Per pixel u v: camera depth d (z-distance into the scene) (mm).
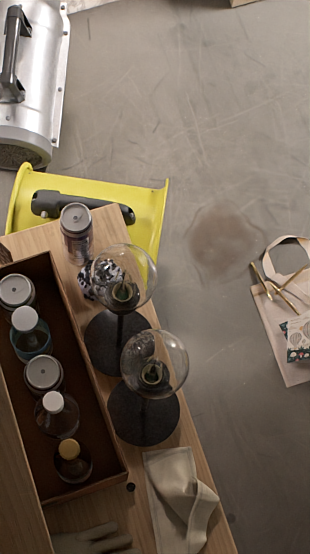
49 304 1422
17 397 1381
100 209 1471
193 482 1346
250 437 2275
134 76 2558
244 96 2539
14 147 2210
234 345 2341
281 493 2237
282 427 2282
